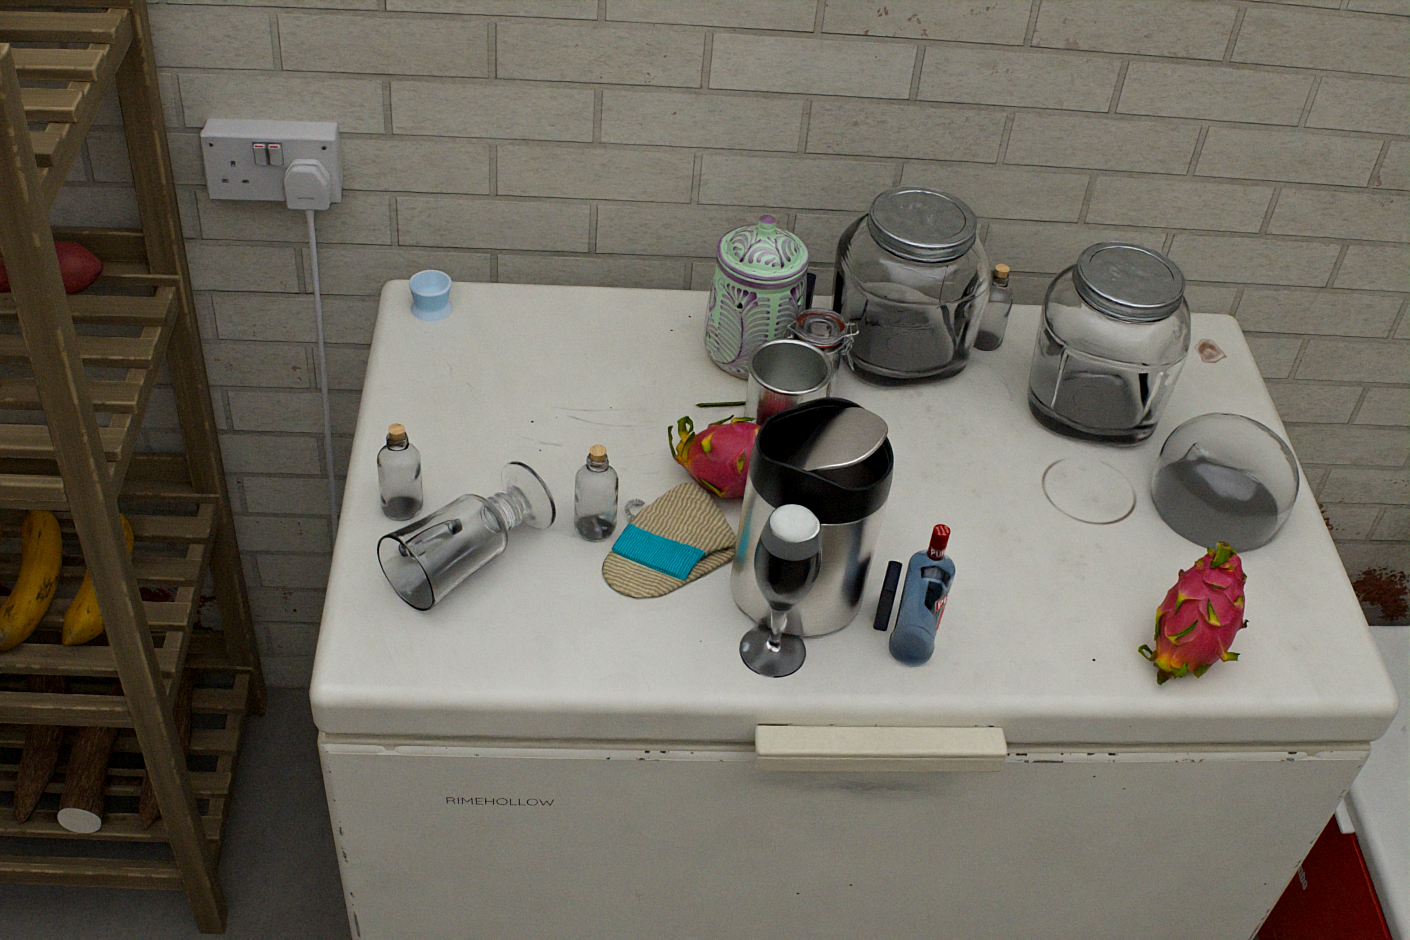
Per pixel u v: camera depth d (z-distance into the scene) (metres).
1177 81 1.706
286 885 2.102
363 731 1.343
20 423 1.956
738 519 1.505
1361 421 2.081
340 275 1.827
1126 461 1.617
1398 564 2.289
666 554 1.450
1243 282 1.906
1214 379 1.730
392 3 1.594
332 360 1.915
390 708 1.323
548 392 1.612
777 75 1.678
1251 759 1.455
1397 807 1.909
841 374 1.675
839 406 1.371
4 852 2.087
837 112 1.714
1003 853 1.539
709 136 1.726
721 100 1.696
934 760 1.364
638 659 1.370
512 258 1.825
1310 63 1.697
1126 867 1.573
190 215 1.757
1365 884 1.878
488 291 1.723
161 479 1.987
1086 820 1.507
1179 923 1.662
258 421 1.976
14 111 1.196
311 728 2.296
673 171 1.755
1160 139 1.758
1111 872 1.578
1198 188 1.806
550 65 1.655
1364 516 2.212
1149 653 1.428
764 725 1.363
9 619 1.748
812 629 1.394
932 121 1.728
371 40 1.621
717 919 1.596
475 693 1.329
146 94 1.584
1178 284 1.549
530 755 1.386
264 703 2.298
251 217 1.764
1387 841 1.870
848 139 1.738
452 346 1.650
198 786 2.065
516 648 1.366
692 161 1.747
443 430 1.556
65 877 1.931
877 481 1.312
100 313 1.683
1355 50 1.687
